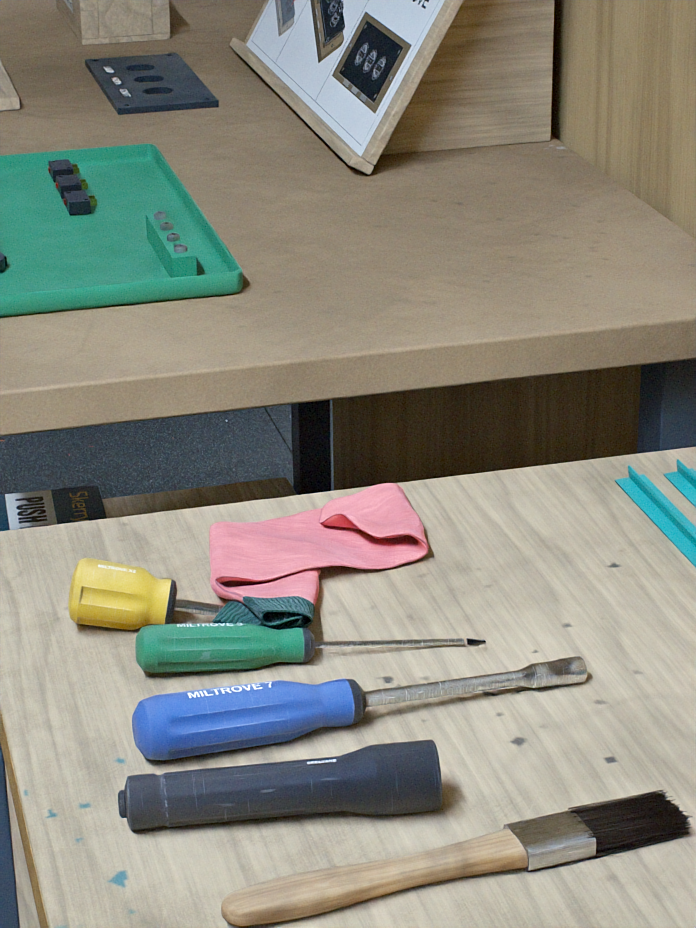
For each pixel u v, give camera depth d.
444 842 0.854
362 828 0.864
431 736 0.931
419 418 2.259
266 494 2.539
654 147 1.536
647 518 1.136
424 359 1.277
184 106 1.818
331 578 1.075
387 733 0.934
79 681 0.980
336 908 0.809
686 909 0.810
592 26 1.629
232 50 2.034
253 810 0.858
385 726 0.939
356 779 0.859
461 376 1.288
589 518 1.137
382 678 0.979
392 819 0.870
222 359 1.256
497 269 1.406
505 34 1.662
